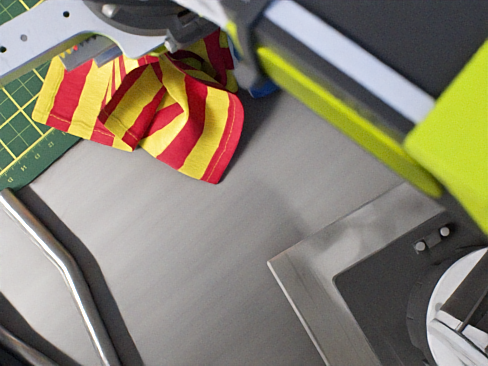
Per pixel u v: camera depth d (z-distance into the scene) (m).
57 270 0.583
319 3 0.159
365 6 0.157
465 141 0.143
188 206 0.586
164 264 0.583
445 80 0.150
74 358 0.578
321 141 0.590
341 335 0.565
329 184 0.587
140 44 0.349
